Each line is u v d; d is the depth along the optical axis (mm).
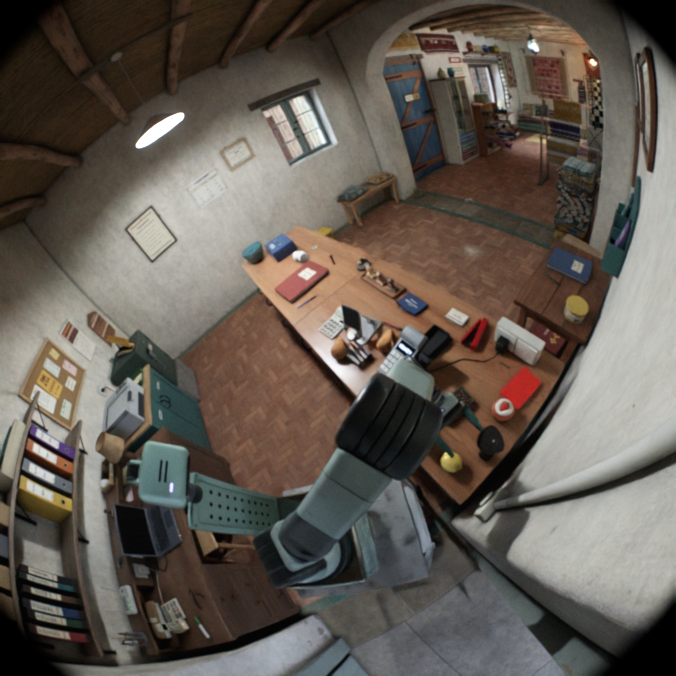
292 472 1789
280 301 1547
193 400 2451
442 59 2855
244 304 3492
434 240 2855
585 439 200
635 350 167
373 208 3916
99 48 403
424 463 729
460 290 2262
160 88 1512
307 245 1876
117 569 709
